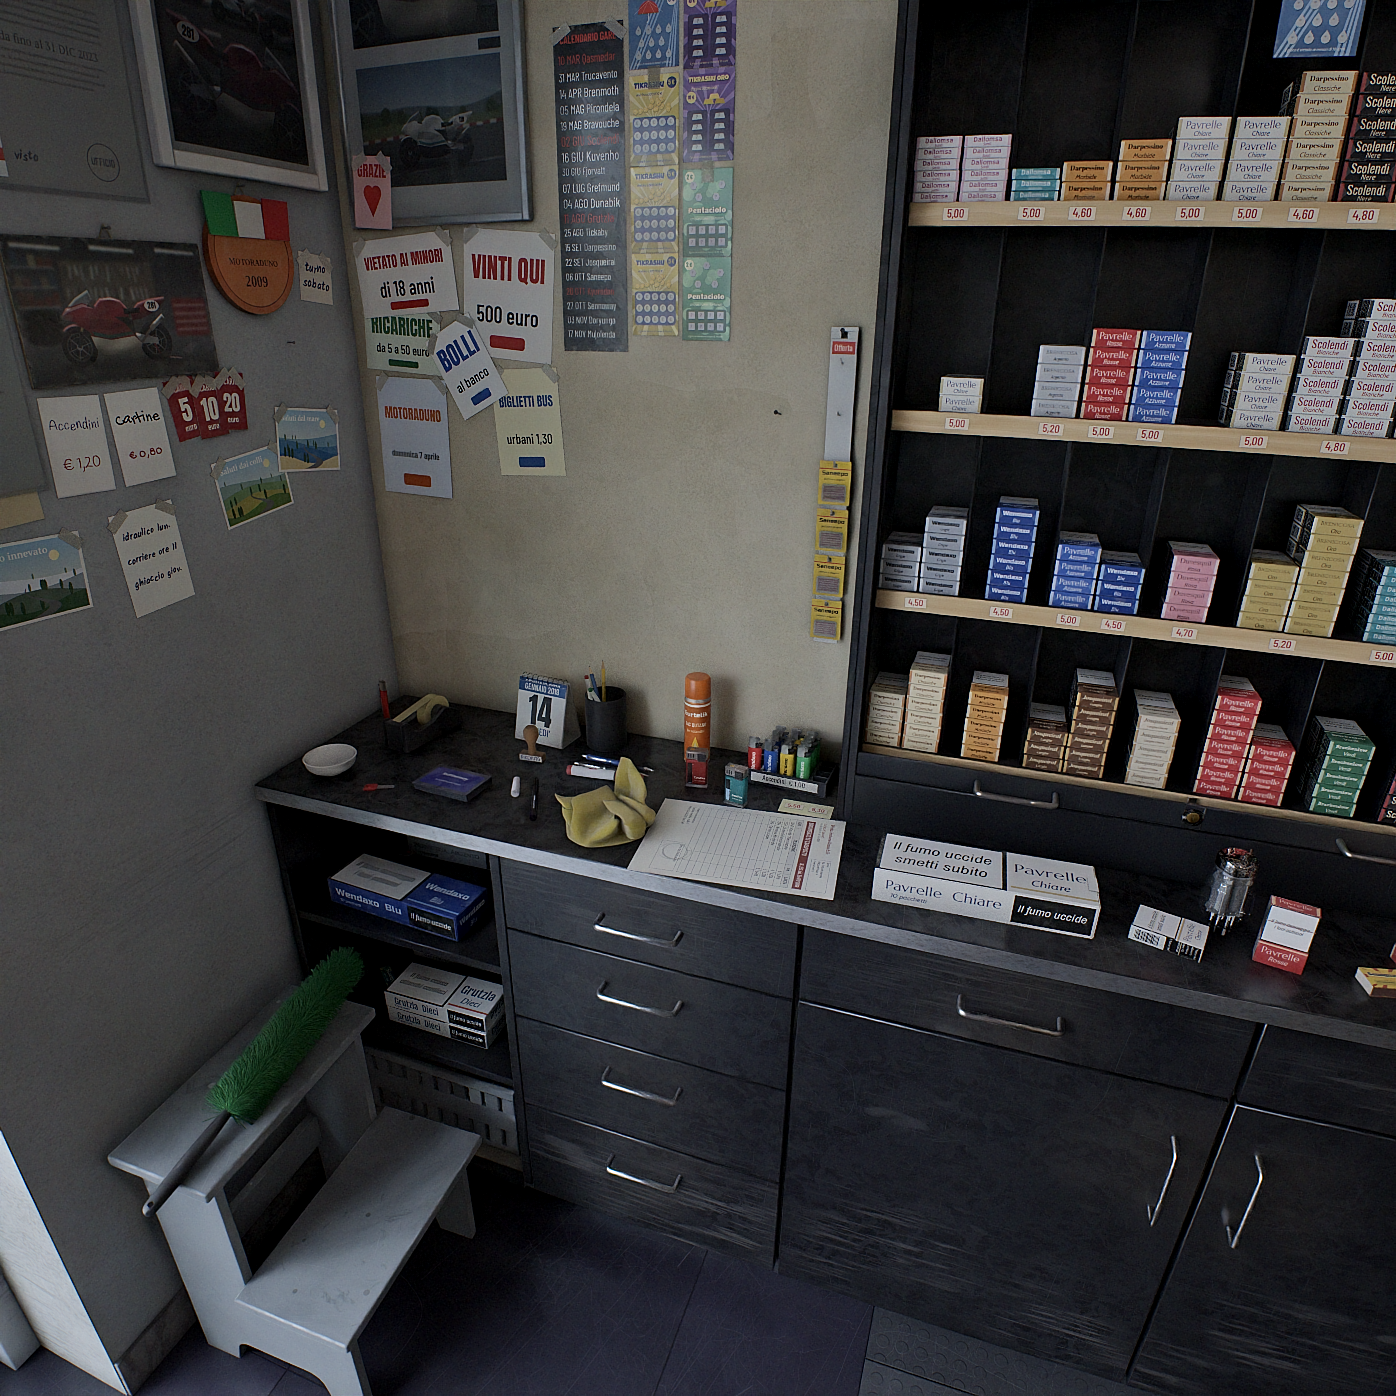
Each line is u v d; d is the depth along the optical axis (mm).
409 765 1554
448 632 1747
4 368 1018
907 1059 1248
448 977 1709
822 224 1251
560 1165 1613
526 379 1492
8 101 971
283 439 1450
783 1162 1440
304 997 1457
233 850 1474
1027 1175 1253
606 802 1380
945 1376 1444
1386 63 962
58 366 1077
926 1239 1369
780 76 1198
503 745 1631
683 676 1603
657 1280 1598
